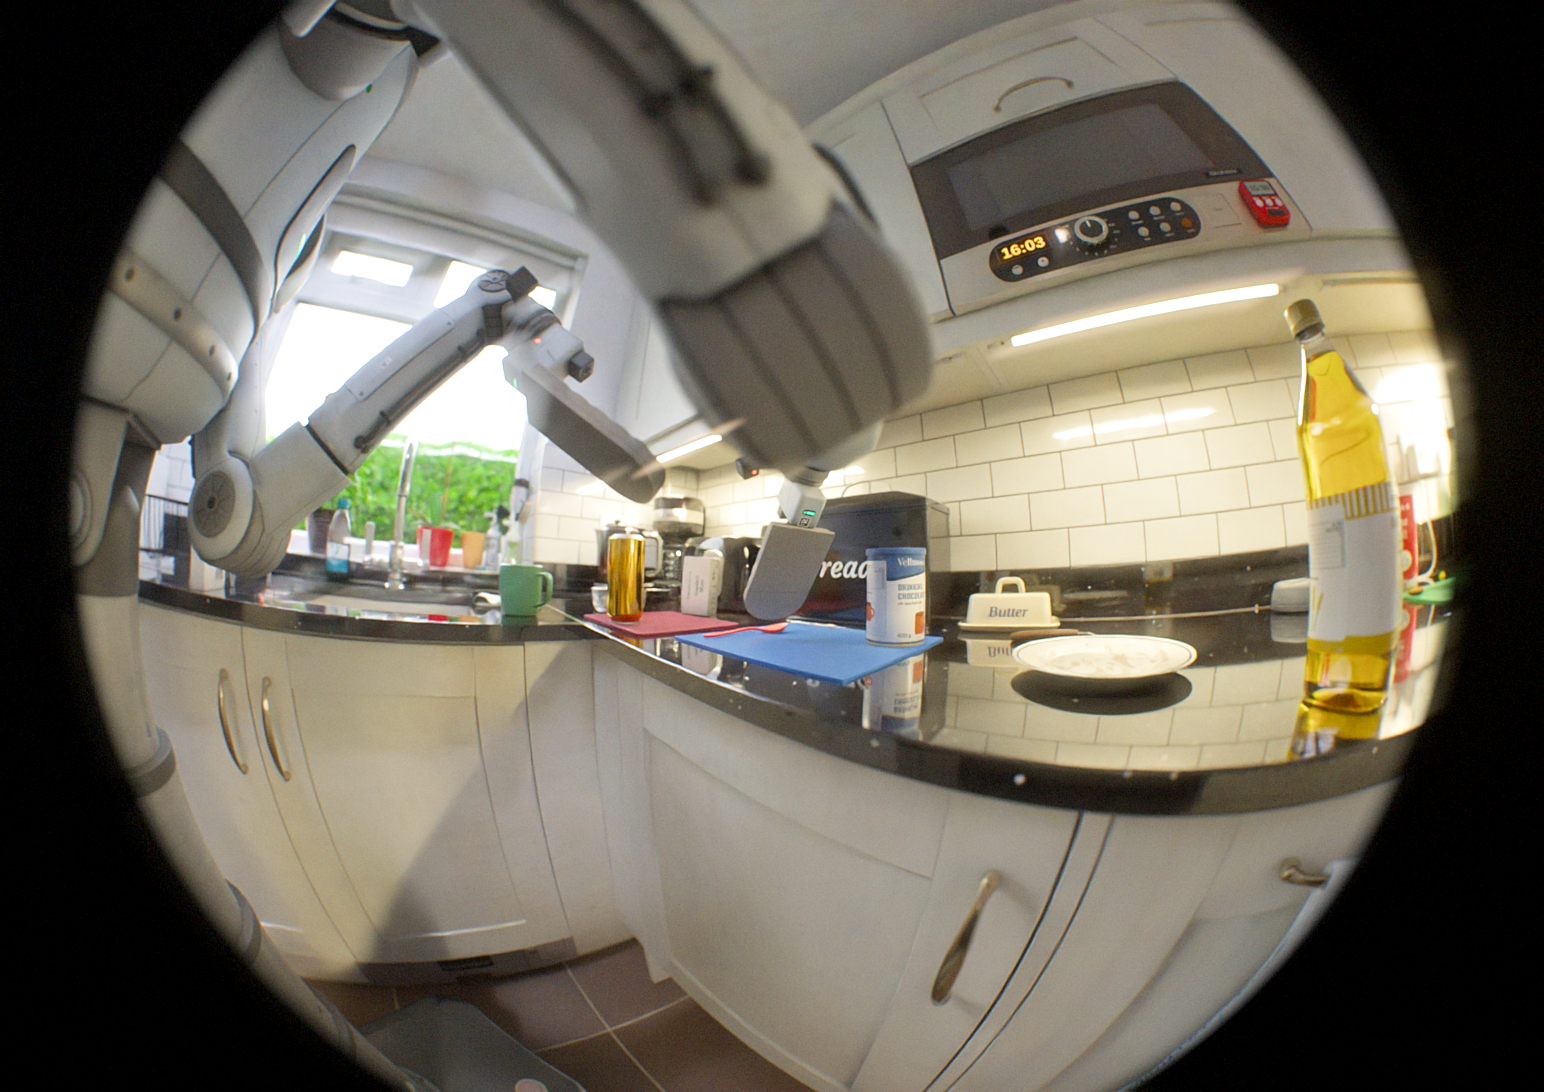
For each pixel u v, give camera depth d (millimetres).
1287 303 189
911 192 540
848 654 455
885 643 490
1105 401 572
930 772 195
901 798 225
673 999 392
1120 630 422
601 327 1331
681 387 148
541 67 62
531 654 570
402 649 418
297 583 450
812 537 531
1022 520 686
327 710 306
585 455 366
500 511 1131
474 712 486
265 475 155
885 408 146
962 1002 121
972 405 787
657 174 91
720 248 106
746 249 107
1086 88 264
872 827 234
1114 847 114
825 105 807
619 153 86
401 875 289
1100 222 304
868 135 620
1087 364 561
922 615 499
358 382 226
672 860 427
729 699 333
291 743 236
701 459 1342
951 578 774
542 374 311
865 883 230
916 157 532
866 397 136
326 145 82
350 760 309
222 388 91
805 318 118
